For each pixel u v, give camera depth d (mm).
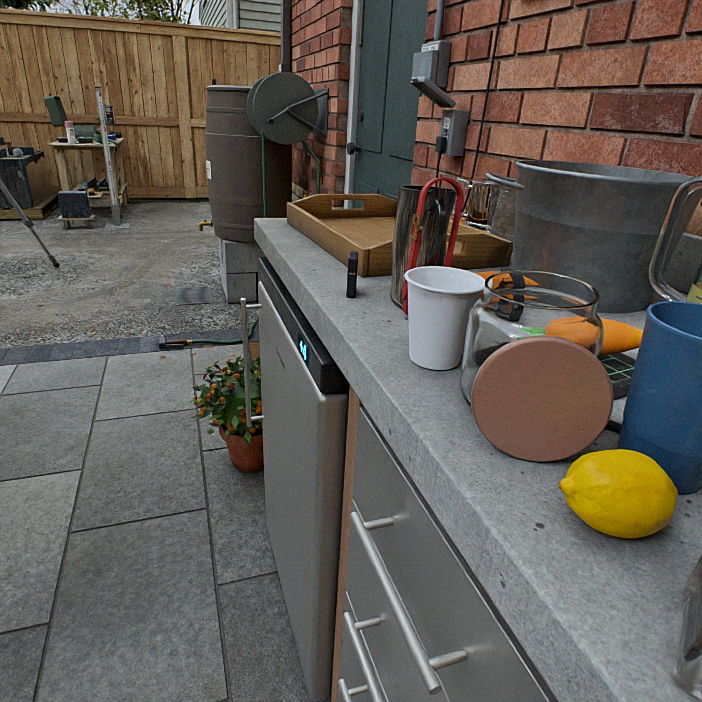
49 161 5754
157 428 1904
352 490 689
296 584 1012
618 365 519
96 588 1258
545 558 284
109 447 1781
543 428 353
